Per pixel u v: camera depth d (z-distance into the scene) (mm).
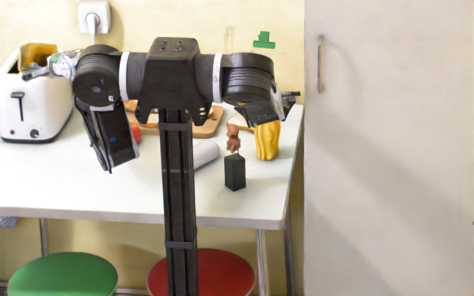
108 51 2471
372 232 2950
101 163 2626
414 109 2796
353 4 2707
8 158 3079
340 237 2969
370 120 2823
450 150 2827
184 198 2569
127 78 2435
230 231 3549
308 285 3041
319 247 2990
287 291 3534
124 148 2592
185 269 2644
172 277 2657
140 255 3629
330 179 2904
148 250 3617
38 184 2954
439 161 2844
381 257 2977
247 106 2477
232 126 2844
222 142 3128
